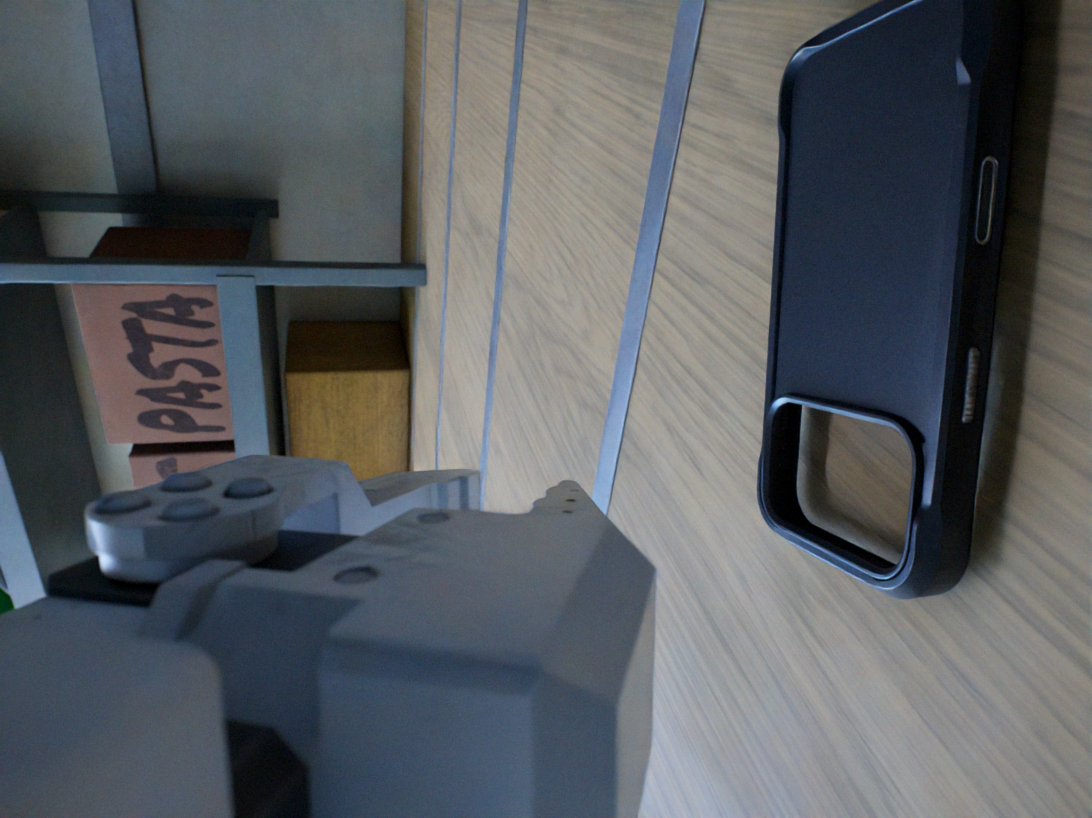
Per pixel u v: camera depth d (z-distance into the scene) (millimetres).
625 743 68
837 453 238
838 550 213
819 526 248
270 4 1304
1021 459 173
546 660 59
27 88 1271
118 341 1167
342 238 1551
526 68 577
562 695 58
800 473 257
